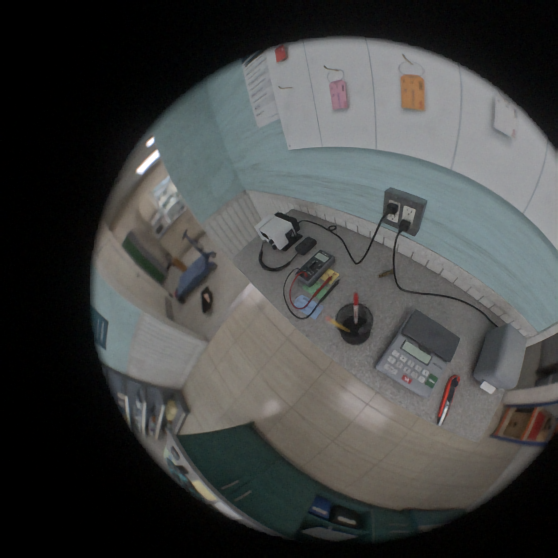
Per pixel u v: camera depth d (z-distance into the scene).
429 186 0.305
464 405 0.286
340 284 0.525
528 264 0.210
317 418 1.000
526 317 0.285
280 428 0.947
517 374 0.191
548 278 0.159
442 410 0.289
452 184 0.257
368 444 0.848
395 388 0.354
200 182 0.623
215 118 0.315
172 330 0.881
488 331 0.381
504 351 0.236
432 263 0.501
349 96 0.170
